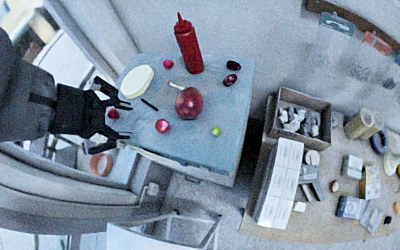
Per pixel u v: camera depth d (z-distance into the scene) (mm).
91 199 578
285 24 389
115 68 687
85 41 502
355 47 312
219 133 386
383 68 282
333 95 556
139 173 1032
